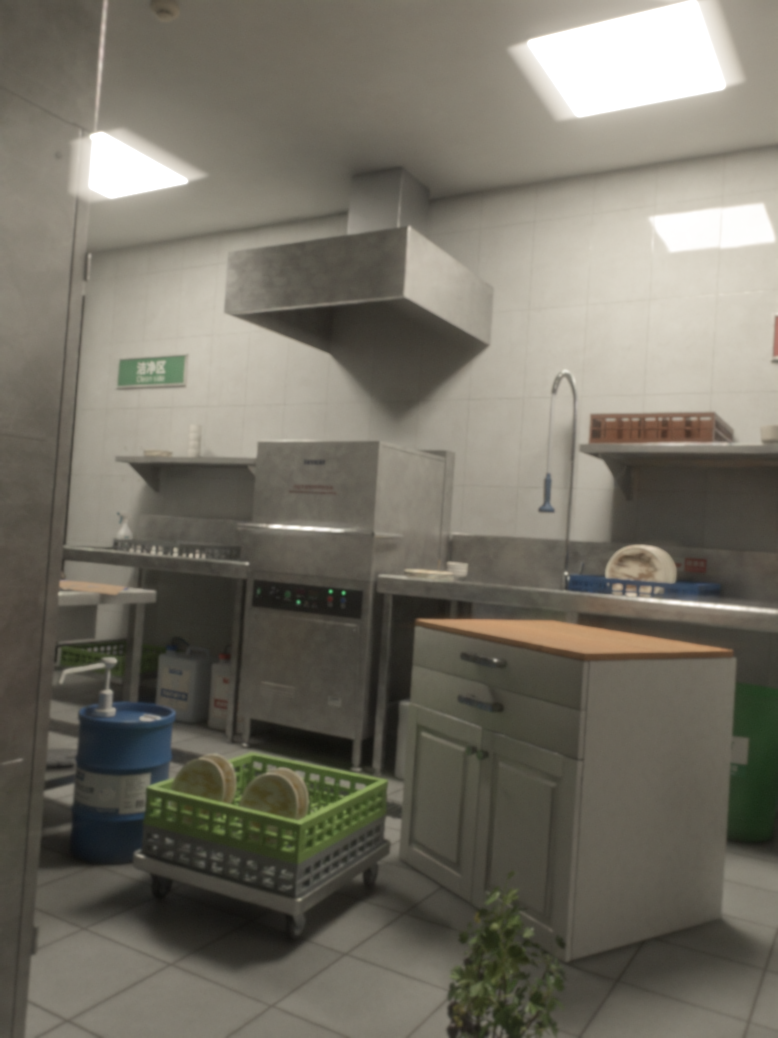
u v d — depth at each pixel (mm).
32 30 1295
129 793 2644
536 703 2352
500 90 3536
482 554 4404
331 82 3562
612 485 4116
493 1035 1506
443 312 4001
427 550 4300
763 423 3798
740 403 3850
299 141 4115
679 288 4012
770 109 3543
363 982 2034
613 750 2280
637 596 3357
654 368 4048
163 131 4106
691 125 3716
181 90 3709
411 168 4330
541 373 4326
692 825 2458
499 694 2481
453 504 4529
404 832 2819
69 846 2757
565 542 4125
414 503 4161
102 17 1405
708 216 3965
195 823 2312
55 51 1331
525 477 4337
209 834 2288
